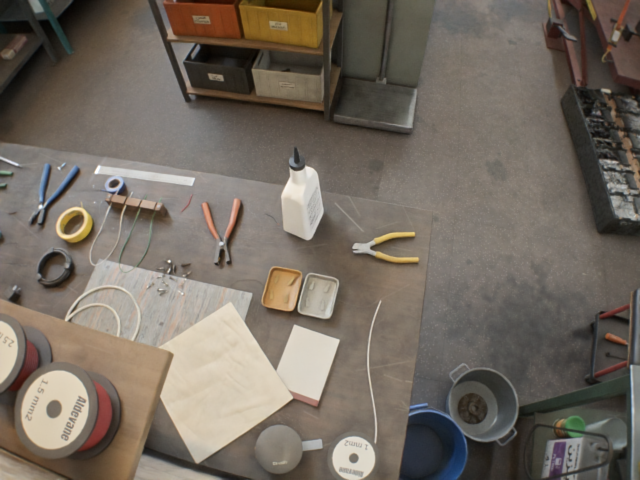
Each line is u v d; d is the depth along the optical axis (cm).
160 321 92.4
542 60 262.2
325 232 102.9
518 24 282.1
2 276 98.3
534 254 192.9
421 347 173.4
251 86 232.2
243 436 80.8
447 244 196.5
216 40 201.1
